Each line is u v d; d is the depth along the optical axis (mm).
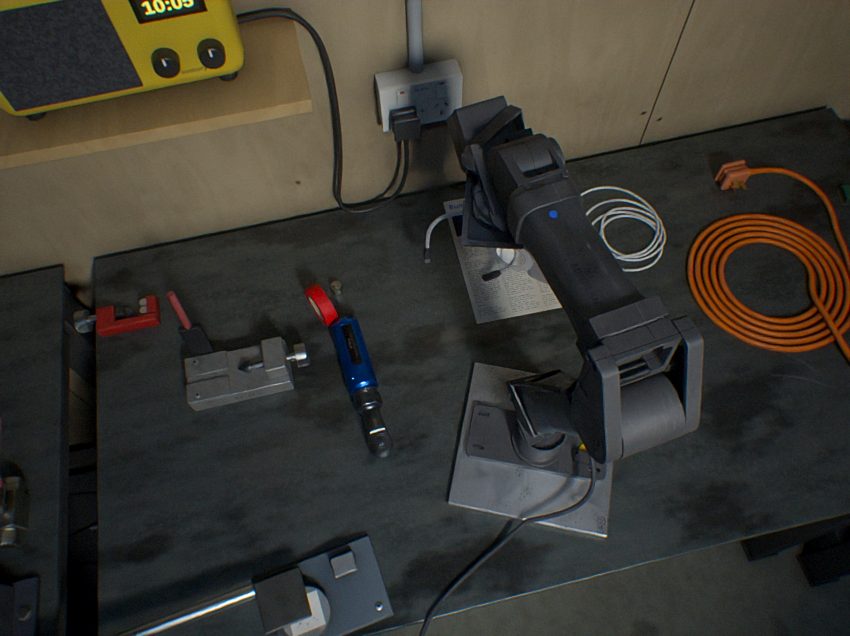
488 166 681
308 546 893
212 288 1084
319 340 1035
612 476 925
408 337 1033
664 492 913
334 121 995
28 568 891
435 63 943
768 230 1098
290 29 803
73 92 709
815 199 1131
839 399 968
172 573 882
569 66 1010
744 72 1113
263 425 973
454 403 981
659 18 971
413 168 1126
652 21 973
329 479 934
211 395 960
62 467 962
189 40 695
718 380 986
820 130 1201
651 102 1122
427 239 967
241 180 1057
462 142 717
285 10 819
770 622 1651
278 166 1049
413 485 927
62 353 1040
